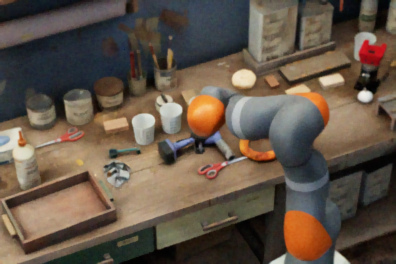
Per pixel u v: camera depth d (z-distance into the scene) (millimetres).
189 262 3963
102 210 3312
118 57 3769
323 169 2736
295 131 2585
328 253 3010
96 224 3250
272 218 3637
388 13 3957
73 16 3378
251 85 3760
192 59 3936
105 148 3562
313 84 3777
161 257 3991
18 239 3228
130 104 3744
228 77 3838
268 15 3644
